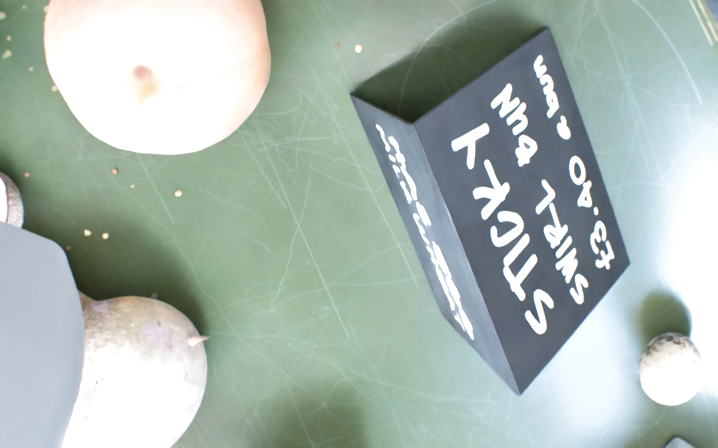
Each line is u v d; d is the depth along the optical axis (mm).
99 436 381
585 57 351
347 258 407
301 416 446
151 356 393
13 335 143
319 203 399
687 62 343
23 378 135
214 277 425
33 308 153
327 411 442
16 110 413
